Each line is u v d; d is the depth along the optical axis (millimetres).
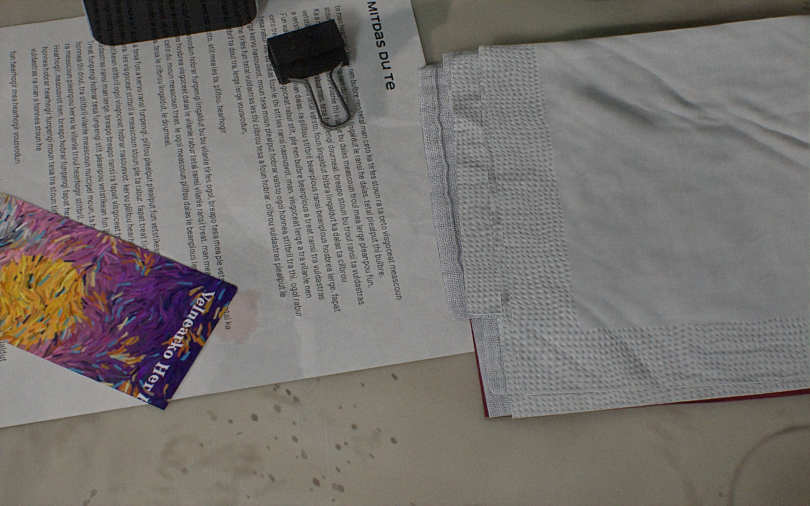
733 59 612
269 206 595
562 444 535
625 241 569
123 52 642
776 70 609
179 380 550
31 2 661
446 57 627
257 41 644
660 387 541
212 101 626
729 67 612
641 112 605
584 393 541
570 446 535
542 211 578
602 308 553
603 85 613
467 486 527
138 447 537
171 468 532
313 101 616
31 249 584
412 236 585
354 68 635
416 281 574
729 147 594
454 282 566
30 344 560
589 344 548
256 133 616
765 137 595
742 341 549
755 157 590
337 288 572
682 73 613
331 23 626
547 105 608
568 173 588
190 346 558
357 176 602
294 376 551
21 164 608
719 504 521
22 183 603
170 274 576
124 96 628
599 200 580
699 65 613
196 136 615
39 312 567
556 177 587
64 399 547
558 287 558
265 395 548
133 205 596
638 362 546
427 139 608
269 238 586
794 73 607
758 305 554
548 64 618
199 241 586
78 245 585
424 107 618
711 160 590
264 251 582
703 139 596
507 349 549
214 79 632
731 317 552
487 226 576
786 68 608
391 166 605
